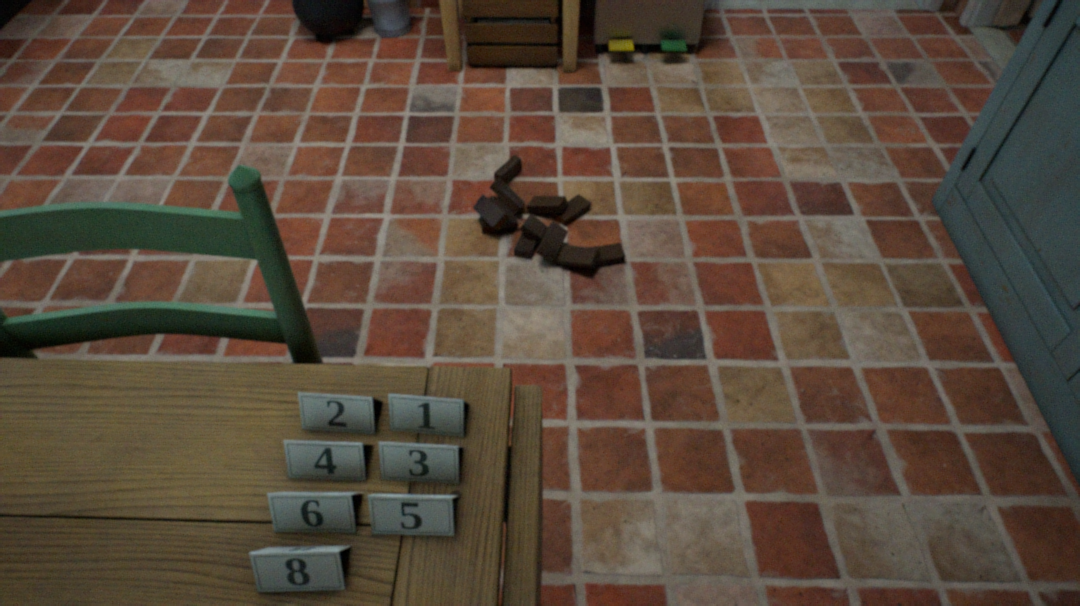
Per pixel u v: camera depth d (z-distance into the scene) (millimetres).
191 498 651
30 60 2633
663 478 1479
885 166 2159
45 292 1850
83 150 2260
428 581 598
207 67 2583
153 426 702
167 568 608
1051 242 1550
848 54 2595
